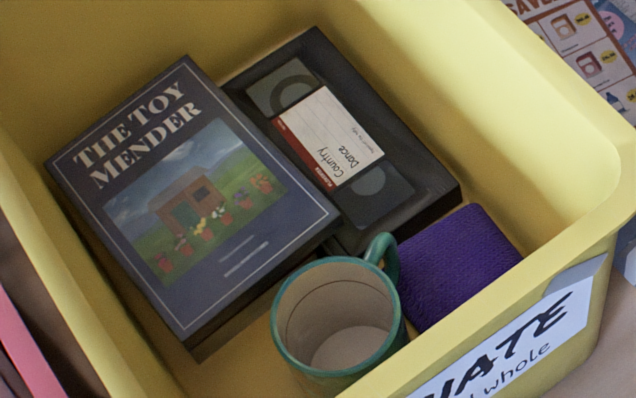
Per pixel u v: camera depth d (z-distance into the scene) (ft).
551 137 2.317
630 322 2.700
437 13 2.442
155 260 2.546
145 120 2.746
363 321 2.635
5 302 1.956
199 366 2.617
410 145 2.834
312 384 2.341
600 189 2.265
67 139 2.790
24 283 2.746
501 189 2.688
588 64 4.606
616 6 4.816
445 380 2.115
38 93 2.640
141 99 2.779
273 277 2.558
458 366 2.110
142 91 2.792
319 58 2.974
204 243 2.569
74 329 1.931
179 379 2.588
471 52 2.408
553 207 2.499
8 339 1.917
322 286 2.480
